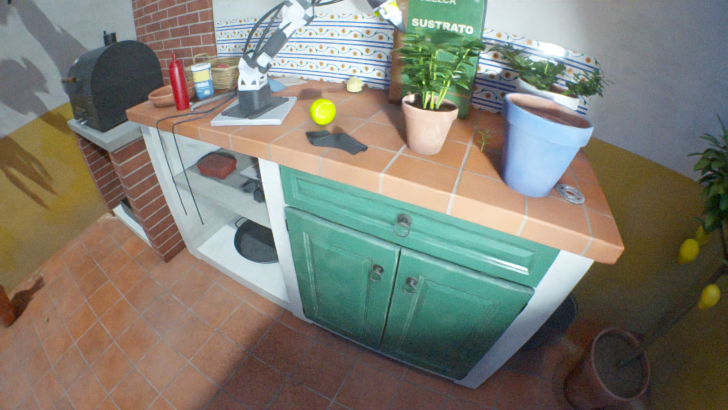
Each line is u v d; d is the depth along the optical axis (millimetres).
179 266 1400
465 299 667
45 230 1235
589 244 423
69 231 1423
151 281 1292
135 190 1131
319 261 851
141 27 1420
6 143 870
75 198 1437
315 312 1064
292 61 1142
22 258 1066
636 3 483
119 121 1069
